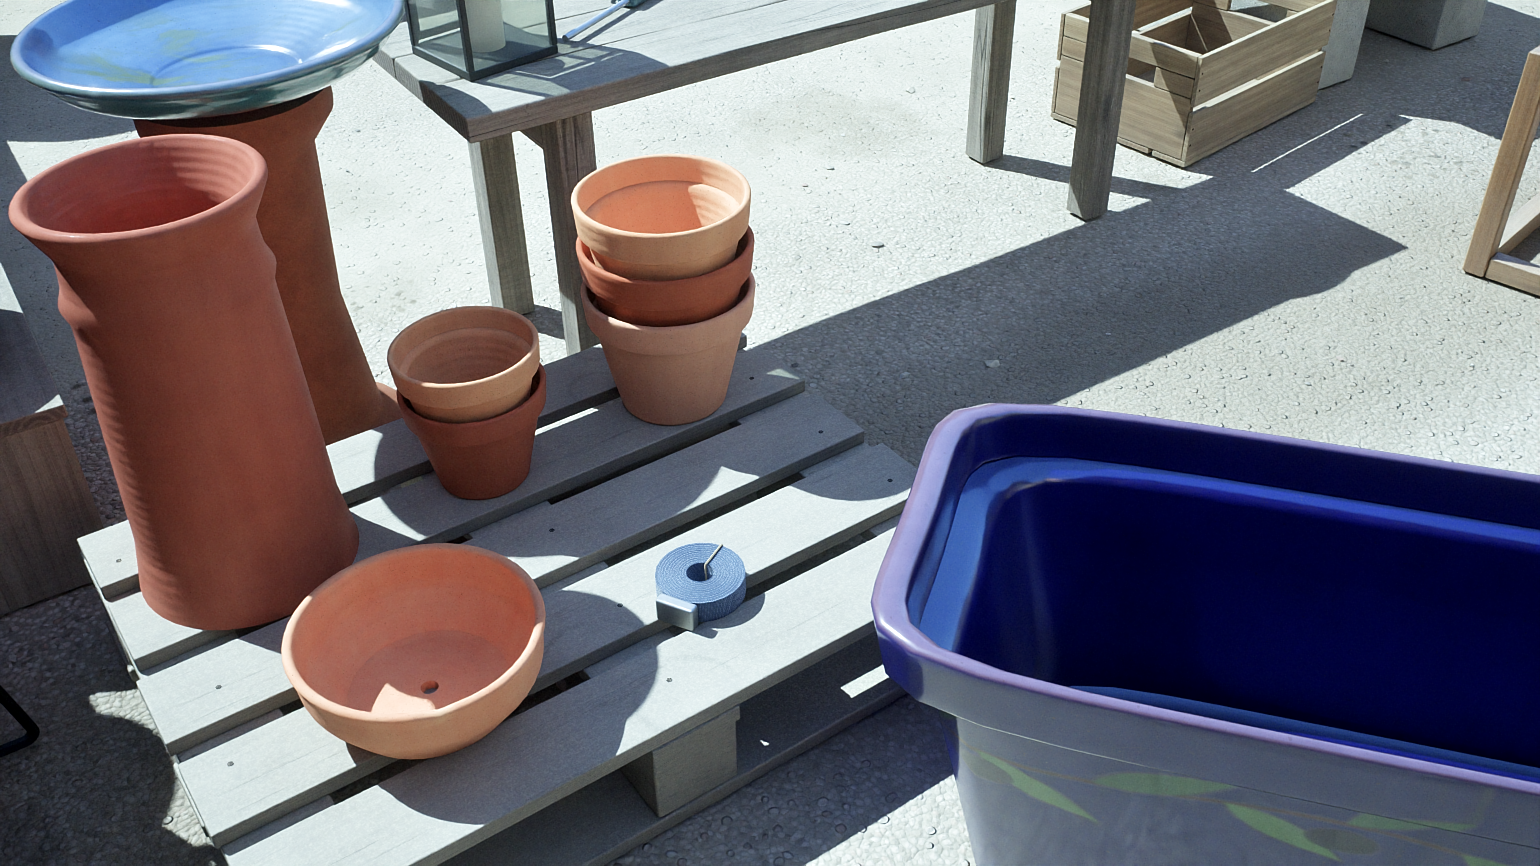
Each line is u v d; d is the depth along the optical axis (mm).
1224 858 1126
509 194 2002
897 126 2652
